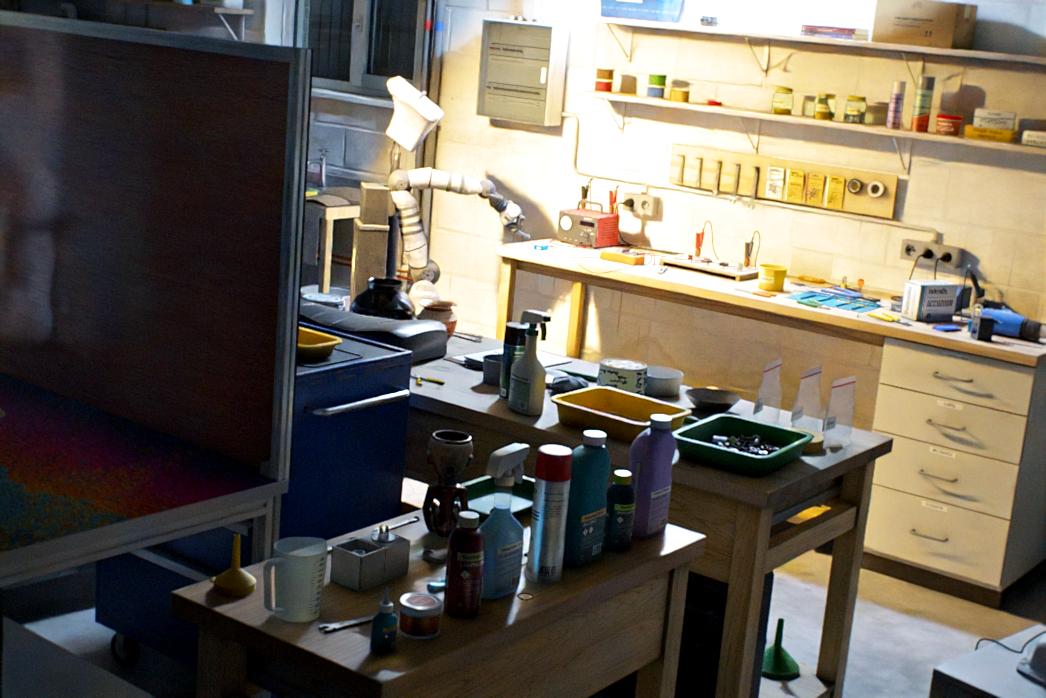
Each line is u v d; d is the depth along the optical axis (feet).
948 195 18.304
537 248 19.844
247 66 10.241
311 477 12.114
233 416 10.777
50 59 11.601
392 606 7.862
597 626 9.359
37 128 11.814
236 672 8.467
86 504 9.656
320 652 7.830
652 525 9.932
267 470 10.480
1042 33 17.396
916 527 17.053
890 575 17.533
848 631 13.172
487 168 22.402
